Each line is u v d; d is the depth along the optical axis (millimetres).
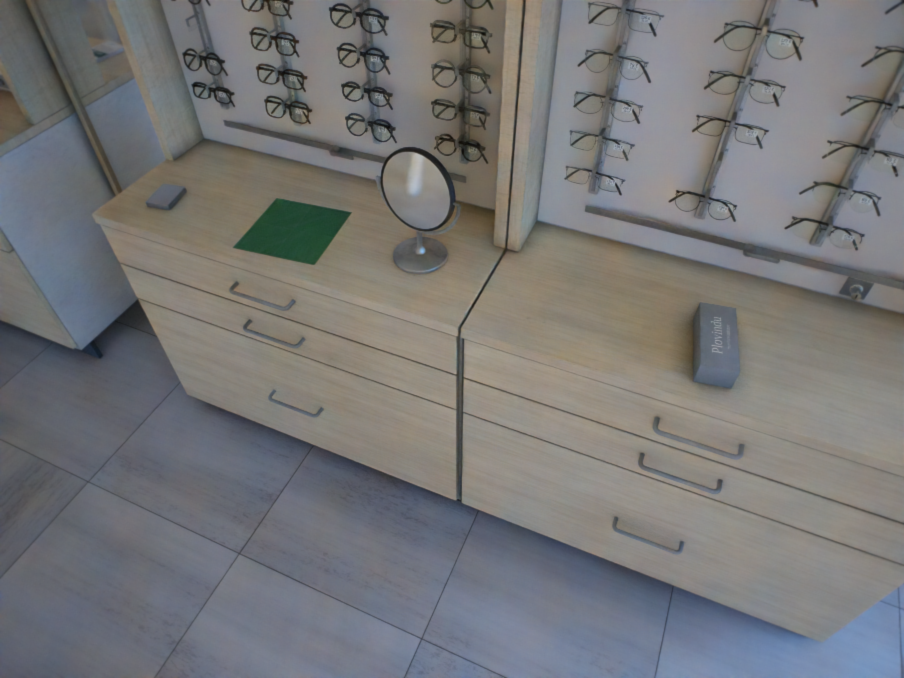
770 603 1511
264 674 1604
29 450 2069
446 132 1436
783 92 1094
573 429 1352
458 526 1881
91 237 2151
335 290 1348
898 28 963
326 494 1956
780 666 1608
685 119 1196
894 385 1159
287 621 1694
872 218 1179
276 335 1586
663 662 1618
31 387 2252
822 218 1204
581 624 1685
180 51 1591
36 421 2149
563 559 1809
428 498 1945
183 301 1661
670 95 1177
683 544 1475
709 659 1622
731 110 1134
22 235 1915
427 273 1379
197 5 1452
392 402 1580
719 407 1127
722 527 1377
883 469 1065
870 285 1269
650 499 1415
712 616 1696
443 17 1251
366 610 1714
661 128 1227
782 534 1308
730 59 1092
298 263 1405
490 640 1659
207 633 1673
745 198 1255
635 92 1200
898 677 1585
